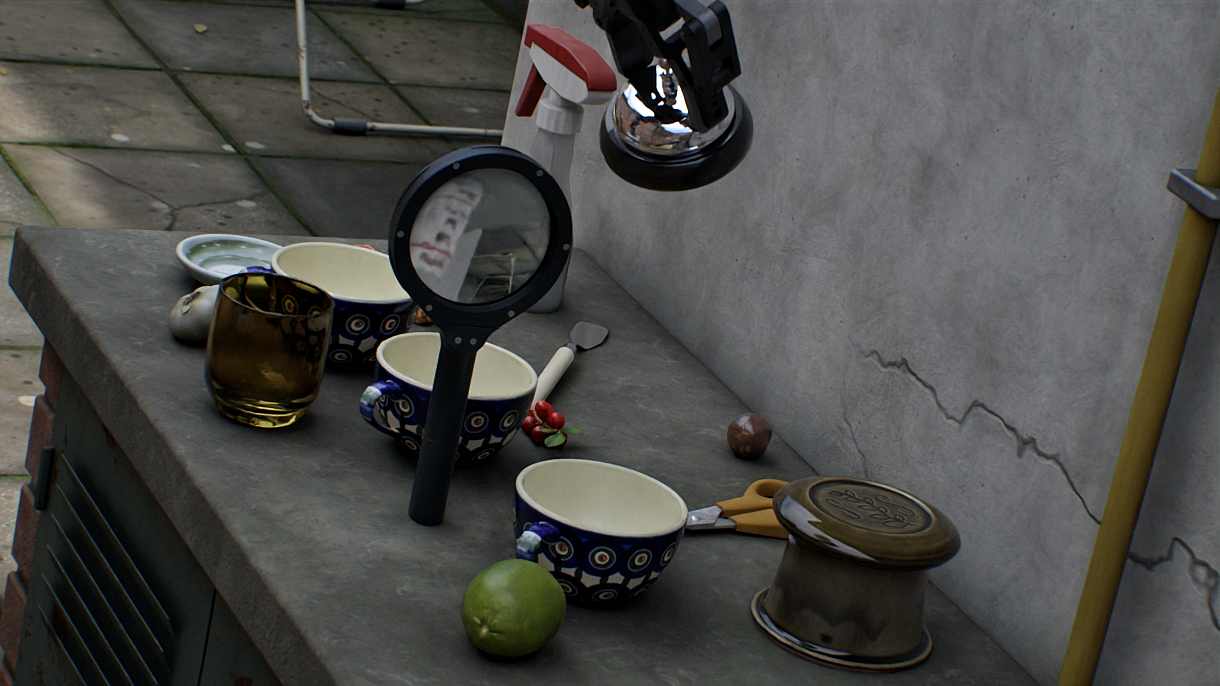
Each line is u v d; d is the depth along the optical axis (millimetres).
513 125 2923
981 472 2271
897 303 2369
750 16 2562
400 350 2353
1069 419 2183
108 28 6038
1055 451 2196
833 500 2179
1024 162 2235
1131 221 2129
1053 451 2198
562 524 2121
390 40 6318
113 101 5676
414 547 2195
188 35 6094
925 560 2139
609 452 2405
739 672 2122
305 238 2681
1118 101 2144
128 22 6093
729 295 2580
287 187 5453
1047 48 2215
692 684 2093
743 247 2563
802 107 2491
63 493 2512
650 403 2506
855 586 2149
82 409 2507
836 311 2441
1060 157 2199
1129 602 2121
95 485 2477
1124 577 2126
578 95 2565
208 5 6288
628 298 2703
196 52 6011
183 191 5338
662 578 2227
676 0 1918
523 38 2909
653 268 2690
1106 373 2148
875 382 2392
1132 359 2124
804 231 2484
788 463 2453
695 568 2252
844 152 2437
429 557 2185
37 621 2589
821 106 2467
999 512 2251
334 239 2692
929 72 2340
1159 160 2104
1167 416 2091
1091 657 2114
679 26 2661
